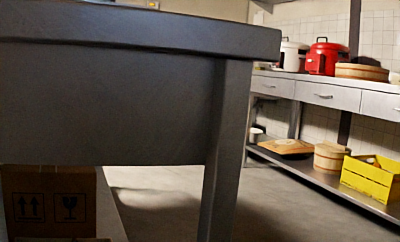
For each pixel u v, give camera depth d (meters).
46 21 0.293
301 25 2.971
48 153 0.356
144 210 1.807
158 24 0.330
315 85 1.953
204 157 0.421
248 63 0.390
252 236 1.597
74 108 0.359
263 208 1.964
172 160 0.407
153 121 0.392
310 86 1.997
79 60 0.354
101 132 0.373
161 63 0.385
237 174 0.407
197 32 0.345
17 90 0.335
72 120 0.360
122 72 0.372
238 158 0.404
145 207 1.849
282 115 3.226
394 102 1.390
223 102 0.387
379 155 1.927
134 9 0.320
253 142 2.953
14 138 0.340
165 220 1.710
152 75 0.384
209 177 0.411
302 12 2.960
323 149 2.079
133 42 0.325
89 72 0.359
